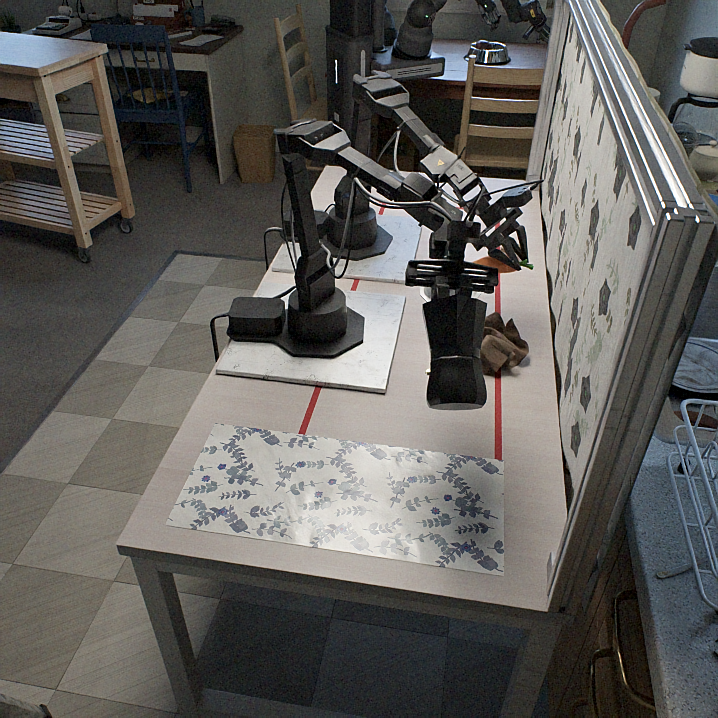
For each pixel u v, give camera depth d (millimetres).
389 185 1182
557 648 1491
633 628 969
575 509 881
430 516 1114
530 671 1099
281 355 1436
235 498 1141
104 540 1984
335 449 1234
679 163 711
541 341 1505
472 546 1068
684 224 608
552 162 1915
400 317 1554
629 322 704
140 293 3045
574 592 943
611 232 1043
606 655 1041
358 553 1055
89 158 4040
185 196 3871
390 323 1534
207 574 1091
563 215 1620
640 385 725
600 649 1047
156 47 3440
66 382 2553
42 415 2403
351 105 2900
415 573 1029
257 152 4107
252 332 1475
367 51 2789
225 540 1074
